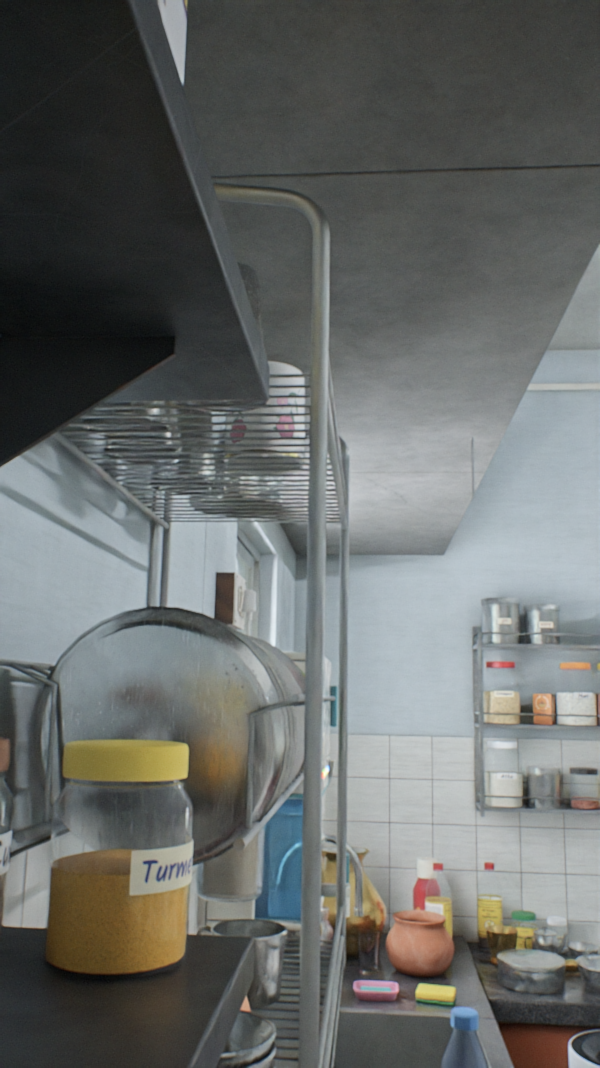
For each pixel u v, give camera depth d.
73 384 0.434
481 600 3.138
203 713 0.616
